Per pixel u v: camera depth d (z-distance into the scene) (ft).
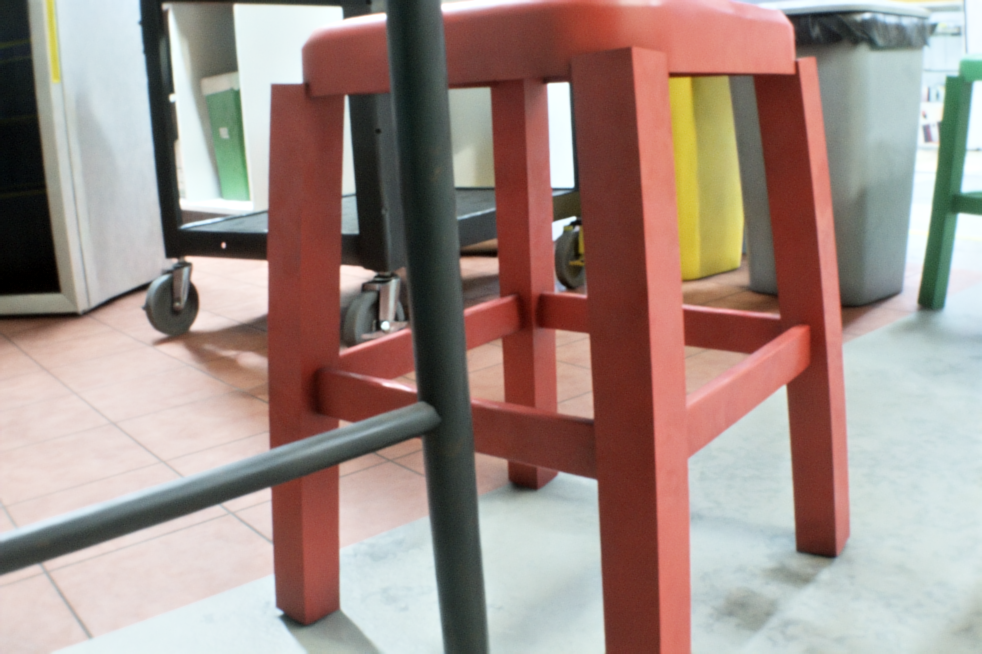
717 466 3.207
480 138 7.437
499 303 2.828
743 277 6.321
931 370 4.060
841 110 4.971
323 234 2.152
